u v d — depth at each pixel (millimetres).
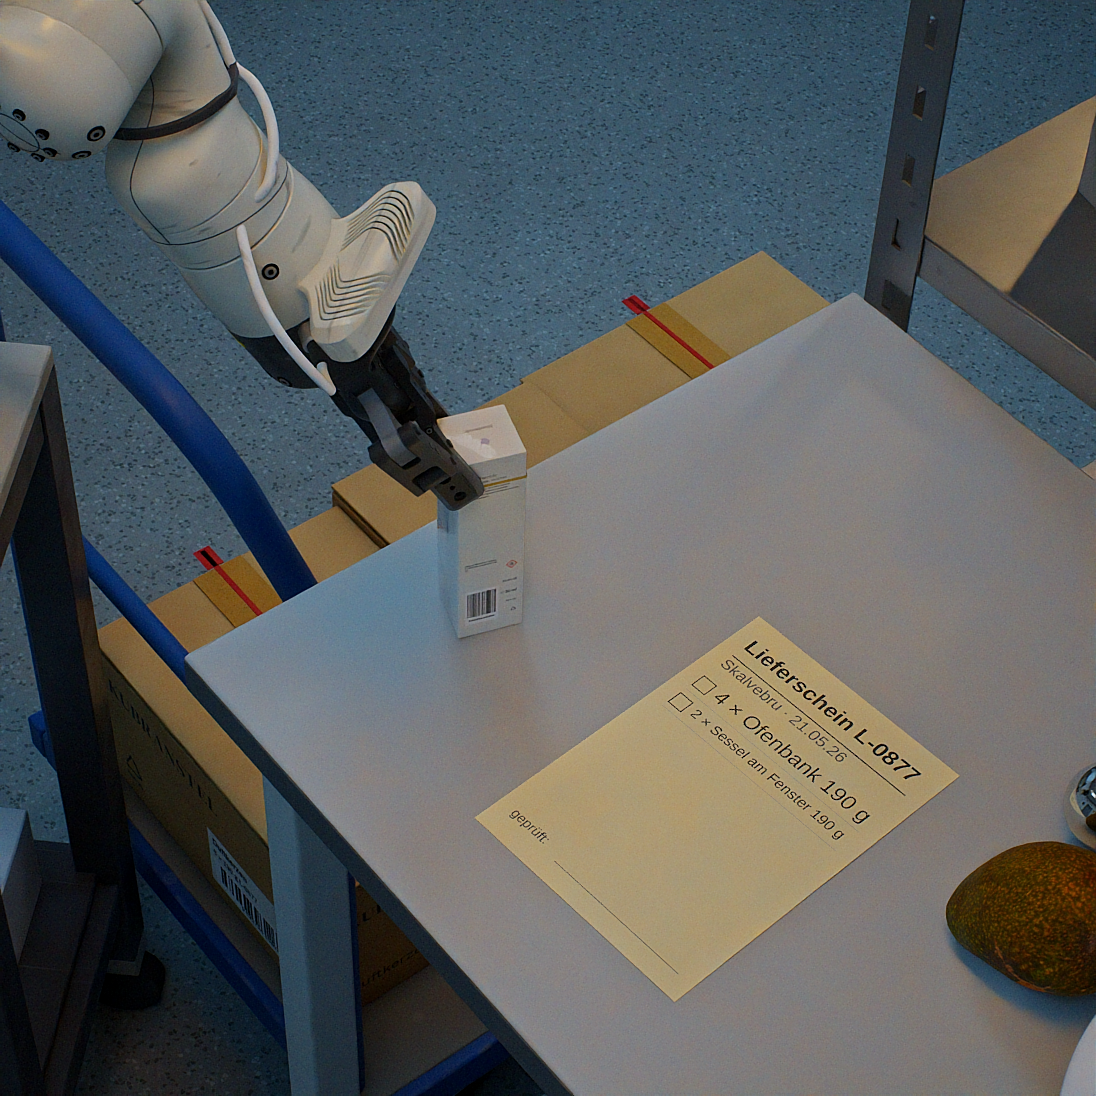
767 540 1444
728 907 1270
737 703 1361
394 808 1307
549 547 1435
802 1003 1233
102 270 2943
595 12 3316
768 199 3064
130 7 1047
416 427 1202
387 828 1298
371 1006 2052
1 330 1876
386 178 3071
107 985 2236
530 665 1375
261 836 1957
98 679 1947
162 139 1103
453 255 2977
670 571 1425
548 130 3144
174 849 2153
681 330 2364
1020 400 2835
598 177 3083
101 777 2000
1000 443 1503
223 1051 2237
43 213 3009
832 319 1574
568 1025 1221
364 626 1391
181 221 1112
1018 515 1463
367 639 1385
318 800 1310
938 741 1347
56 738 1969
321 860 1487
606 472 1477
